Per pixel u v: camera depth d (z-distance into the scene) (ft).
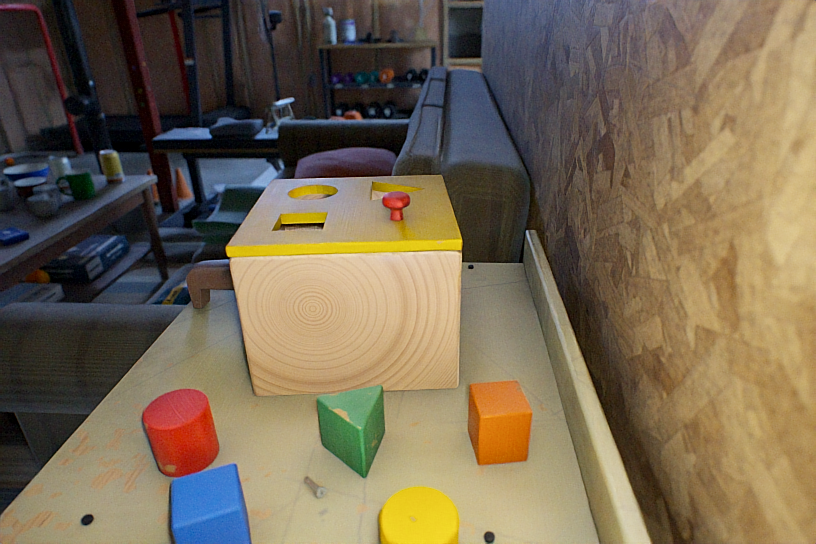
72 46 8.669
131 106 17.211
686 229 0.984
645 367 1.179
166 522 1.107
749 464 0.769
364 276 1.311
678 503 1.002
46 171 6.825
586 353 1.683
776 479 0.706
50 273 6.519
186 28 13.404
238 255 1.273
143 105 9.489
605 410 1.473
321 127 7.853
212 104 16.969
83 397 2.877
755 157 0.765
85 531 1.091
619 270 1.368
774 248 0.717
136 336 2.858
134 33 9.002
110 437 1.330
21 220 5.749
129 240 9.156
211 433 1.231
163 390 1.492
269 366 1.418
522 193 2.874
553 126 2.279
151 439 1.175
